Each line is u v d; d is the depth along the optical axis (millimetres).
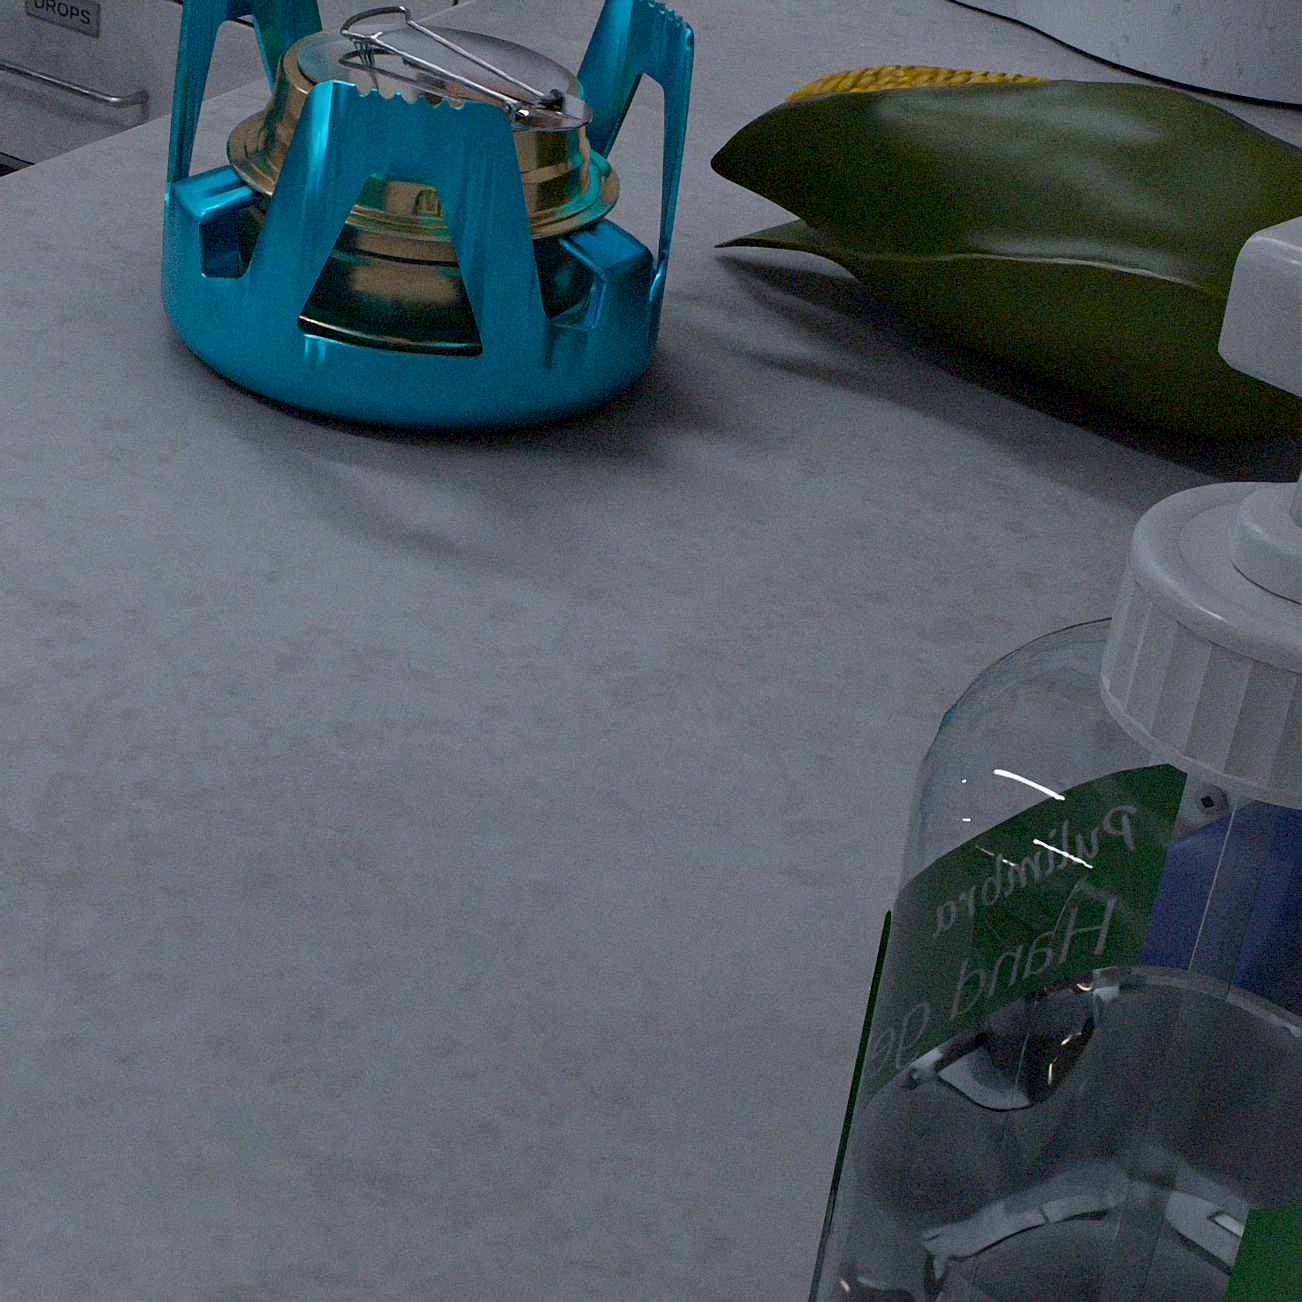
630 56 582
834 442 564
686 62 557
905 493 548
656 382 578
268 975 391
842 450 561
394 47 551
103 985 385
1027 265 563
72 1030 376
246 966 392
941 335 618
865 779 456
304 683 459
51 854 410
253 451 528
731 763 454
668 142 571
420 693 461
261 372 538
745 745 460
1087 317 561
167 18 2584
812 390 584
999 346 581
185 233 543
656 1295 347
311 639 471
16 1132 358
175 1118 364
